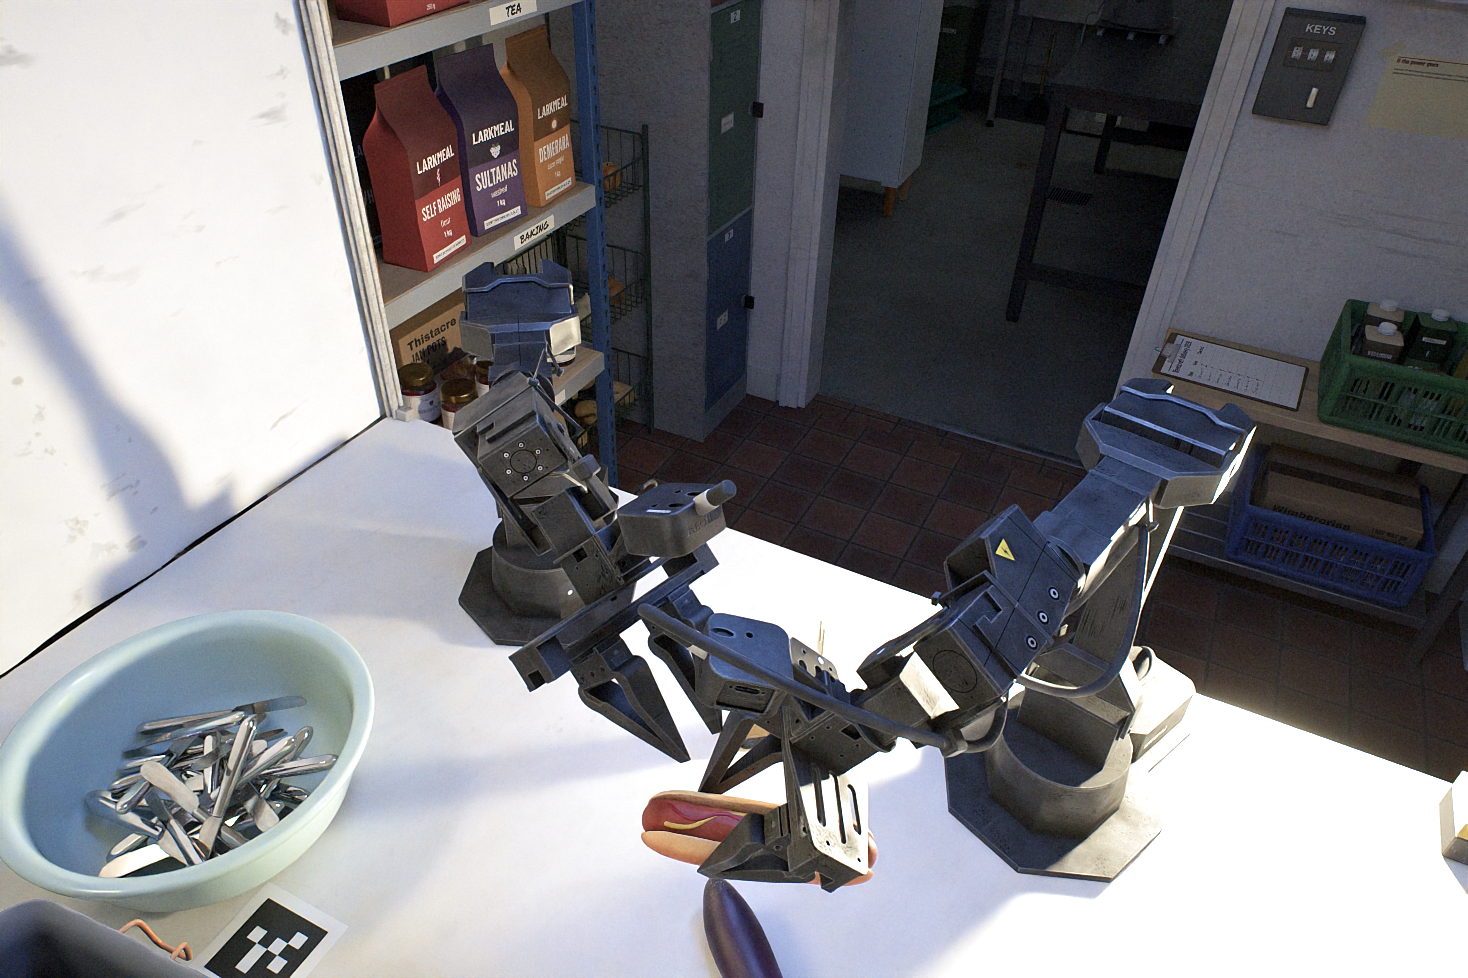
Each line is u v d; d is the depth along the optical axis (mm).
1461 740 2224
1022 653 540
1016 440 3112
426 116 1677
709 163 2551
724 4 2380
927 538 2723
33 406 1041
